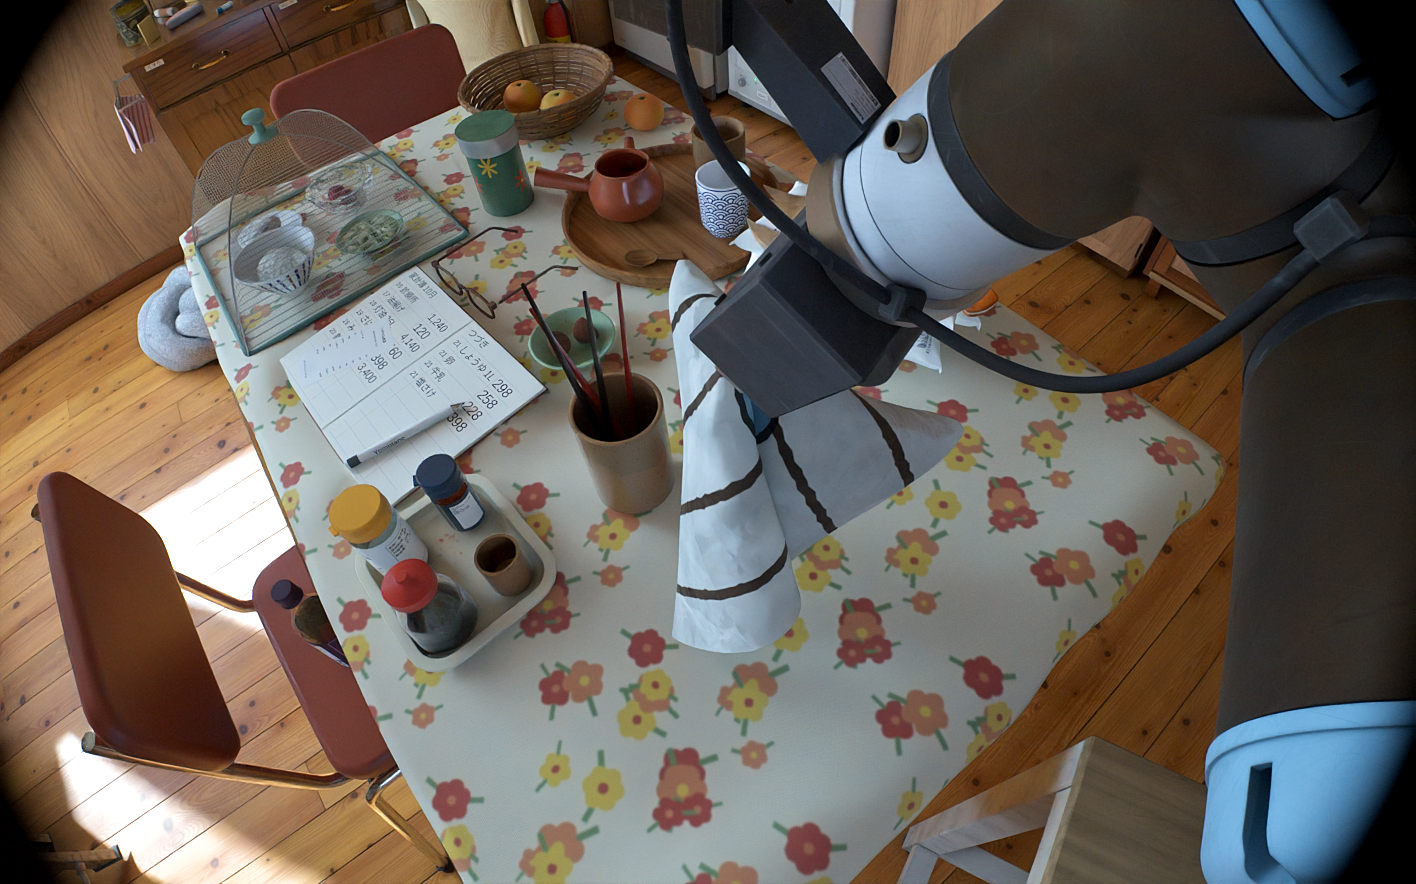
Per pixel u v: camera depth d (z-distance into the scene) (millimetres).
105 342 1949
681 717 532
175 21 1514
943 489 635
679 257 842
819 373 226
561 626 583
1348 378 108
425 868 1076
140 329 1752
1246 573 112
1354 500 95
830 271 213
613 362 760
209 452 1644
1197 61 108
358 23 1754
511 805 500
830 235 206
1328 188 114
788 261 212
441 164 1037
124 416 1748
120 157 1845
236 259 844
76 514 604
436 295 812
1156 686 1159
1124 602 1257
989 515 615
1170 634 1211
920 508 625
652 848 476
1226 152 118
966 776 1106
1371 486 94
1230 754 95
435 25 1165
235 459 1624
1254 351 142
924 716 510
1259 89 105
